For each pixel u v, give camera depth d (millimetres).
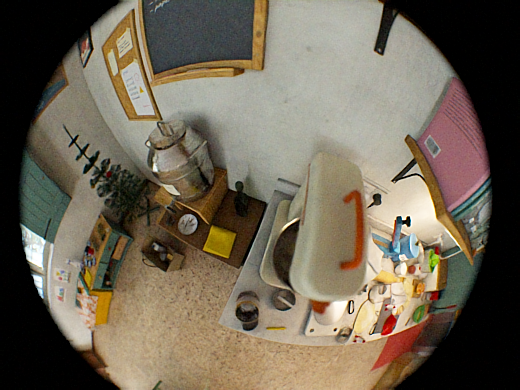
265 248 482
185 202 533
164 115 461
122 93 349
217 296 1058
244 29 138
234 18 112
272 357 703
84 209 676
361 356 479
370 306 322
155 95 367
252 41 165
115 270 928
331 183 237
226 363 636
